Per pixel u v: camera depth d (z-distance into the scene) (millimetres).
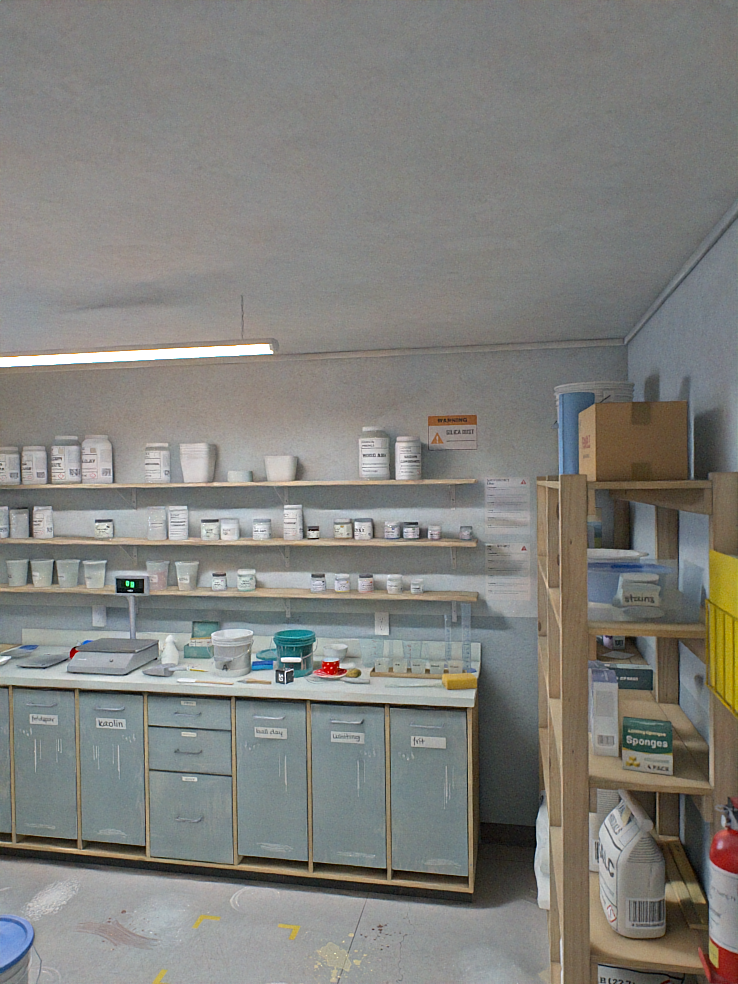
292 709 3121
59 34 1045
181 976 2625
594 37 1068
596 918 1955
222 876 3279
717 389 1920
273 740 3141
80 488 3956
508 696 3528
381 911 3006
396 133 1357
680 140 1399
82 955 2749
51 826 3364
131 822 3283
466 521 3549
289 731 3126
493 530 3523
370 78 1170
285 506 3594
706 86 1206
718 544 1725
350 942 2807
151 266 2170
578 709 1796
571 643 1796
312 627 3715
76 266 2161
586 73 1163
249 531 3770
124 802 3288
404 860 3039
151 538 3674
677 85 1202
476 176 1554
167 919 2968
